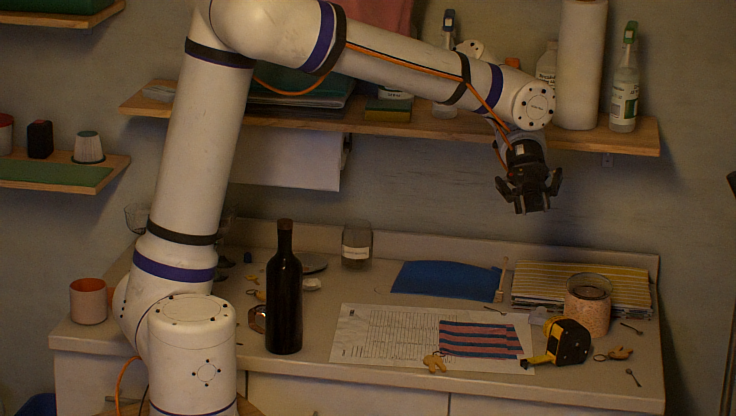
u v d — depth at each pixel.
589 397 2.673
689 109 3.069
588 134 2.938
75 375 2.889
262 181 3.117
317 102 2.984
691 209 3.148
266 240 3.322
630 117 2.943
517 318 2.984
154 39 3.230
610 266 3.153
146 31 3.227
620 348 2.841
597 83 2.942
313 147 3.064
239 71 2.416
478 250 3.235
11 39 3.293
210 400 2.393
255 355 2.779
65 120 3.343
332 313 2.982
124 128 3.323
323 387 2.796
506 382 2.700
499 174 3.199
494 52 3.100
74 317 2.886
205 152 2.439
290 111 2.997
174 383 2.373
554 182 2.606
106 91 3.297
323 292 3.088
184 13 3.195
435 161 3.215
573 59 2.912
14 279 3.522
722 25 2.992
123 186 3.377
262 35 2.257
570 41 2.903
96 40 3.257
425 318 2.970
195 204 2.464
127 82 3.280
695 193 3.133
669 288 3.223
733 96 3.042
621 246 3.208
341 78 3.026
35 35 3.279
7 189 3.436
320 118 2.991
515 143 2.675
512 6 3.057
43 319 3.549
